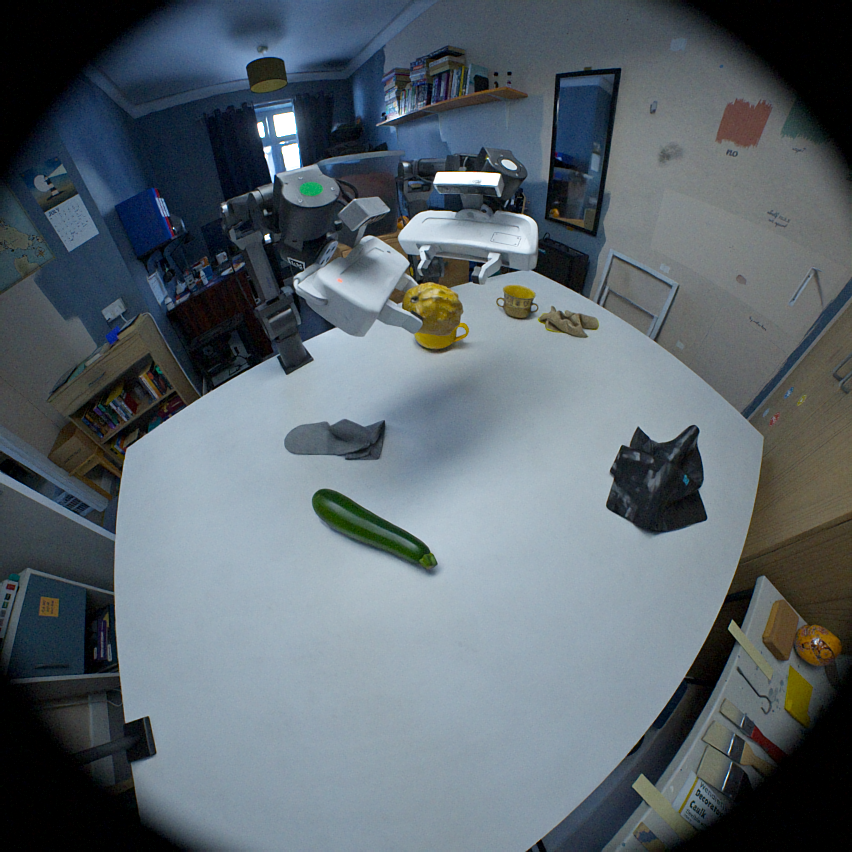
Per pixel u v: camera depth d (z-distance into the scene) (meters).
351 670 0.261
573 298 0.856
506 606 0.316
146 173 1.019
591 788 0.119
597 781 0.123
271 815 0.101
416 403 0.556
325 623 0.304
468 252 0.344
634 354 0.652
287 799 0.120
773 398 0.556
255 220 0.251
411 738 0.197
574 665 0.244
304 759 0.163
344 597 0.331
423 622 0.309
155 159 1.091
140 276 0.956
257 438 0.516
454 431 0.509
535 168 1.056
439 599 0.330
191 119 1.043
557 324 0.697
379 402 0.562
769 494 0.352
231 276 1.447
